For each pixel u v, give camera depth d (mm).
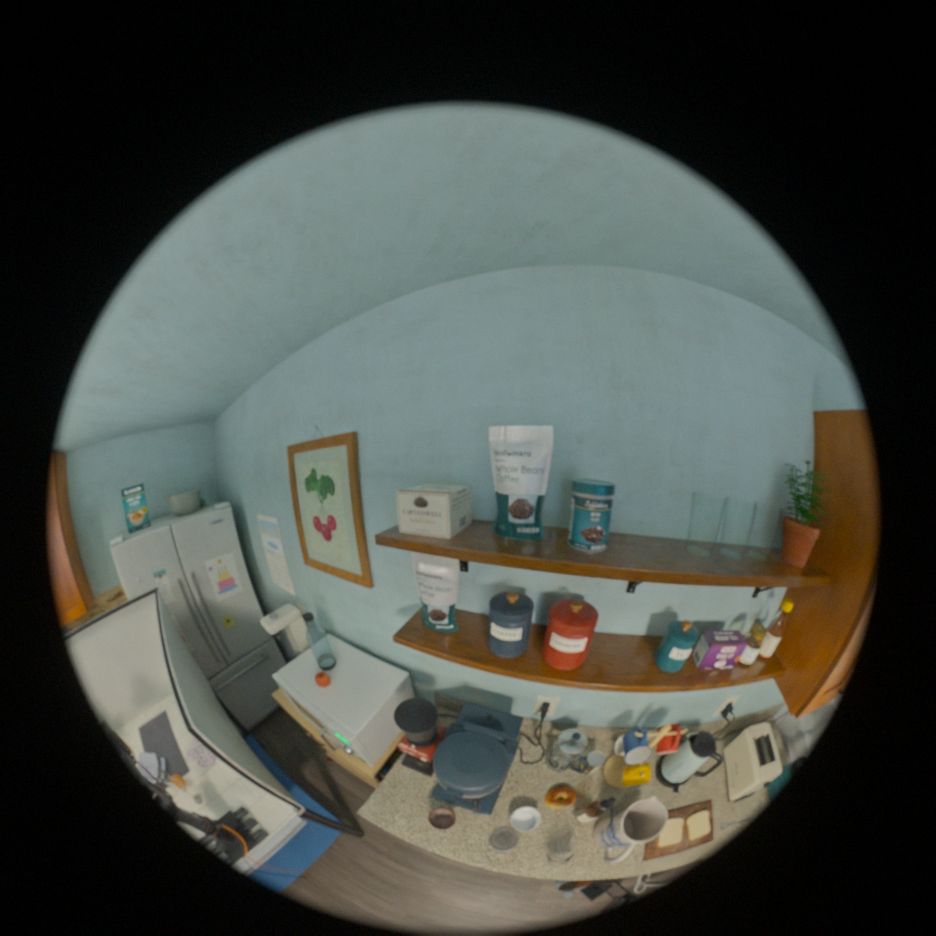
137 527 605
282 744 1050
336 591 966
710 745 294
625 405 425
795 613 218
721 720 409
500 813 417
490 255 362
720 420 330
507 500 467
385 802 441
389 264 374
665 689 342
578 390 457
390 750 695
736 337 233
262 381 887
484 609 689
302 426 810
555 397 481
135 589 478
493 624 515
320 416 757
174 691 223
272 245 183
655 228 141
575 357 437
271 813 253
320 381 723
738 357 252
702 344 294
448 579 576
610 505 386
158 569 649
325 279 371
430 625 621
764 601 331
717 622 416
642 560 356
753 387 255
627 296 335
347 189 118
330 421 743
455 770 401
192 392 668
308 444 782
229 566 1132
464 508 540
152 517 891
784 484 262
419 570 599
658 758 456
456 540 482
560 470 520
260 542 1233
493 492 593
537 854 237
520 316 450
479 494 608
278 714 1311
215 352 475
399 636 593
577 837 267
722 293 199
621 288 332
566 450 503
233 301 290
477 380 534
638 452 440
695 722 472
